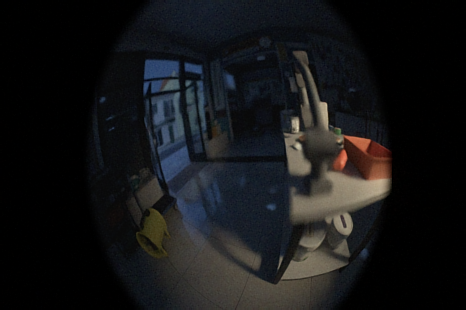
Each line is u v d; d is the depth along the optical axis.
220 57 3.651
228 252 0.844
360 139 0.212
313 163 0.217
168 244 0.856
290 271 0.423
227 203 1.514
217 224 1.192
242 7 1.403
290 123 0.779
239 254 0.811
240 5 1.312
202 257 0.789
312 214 0.178
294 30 1.907
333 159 0.173
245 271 0.643
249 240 0.935
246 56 3.270
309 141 0.207
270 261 0.671
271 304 0.317
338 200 0.150
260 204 1.363
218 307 0.344
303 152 0.237
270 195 1.463
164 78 2.077
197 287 0.485
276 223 1.028
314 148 0.202
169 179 2.600
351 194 0.128
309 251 0.354
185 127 3.194
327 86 2.160
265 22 2.098
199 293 0.435
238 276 0.607
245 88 7.715
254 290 0.466
